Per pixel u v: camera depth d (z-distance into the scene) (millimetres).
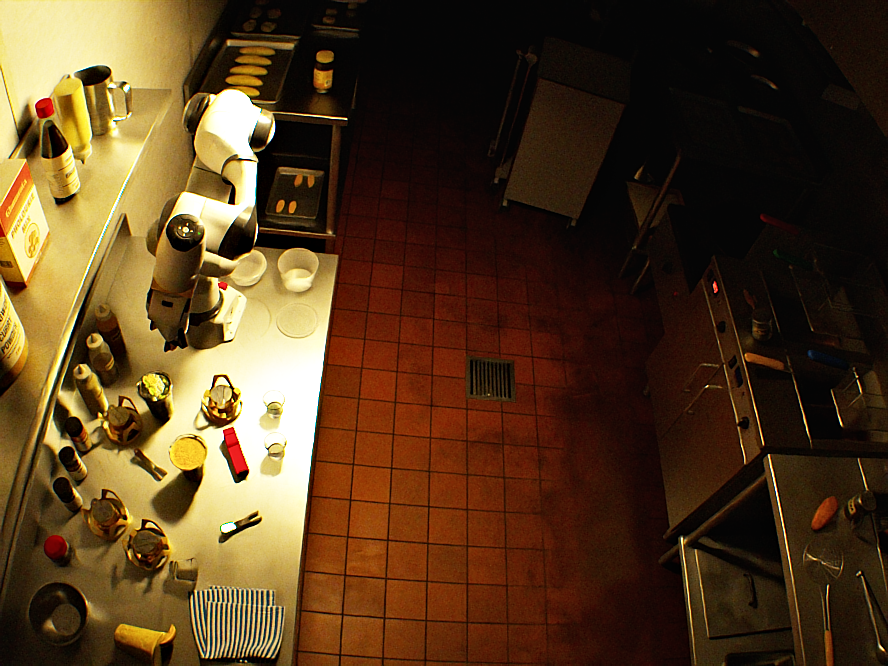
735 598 2369
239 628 1452
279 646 1433
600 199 3897
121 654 1360
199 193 1549
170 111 2284
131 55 1782
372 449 2775
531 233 3632
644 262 3665
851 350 2425
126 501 1572
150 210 2256
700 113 3020
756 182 3555
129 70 1795
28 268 1071
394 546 2559
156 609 1440
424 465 2774
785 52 3225
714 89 3209
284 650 1449
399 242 3435
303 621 2333
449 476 2765
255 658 1423
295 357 1897
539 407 3023
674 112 2981
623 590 2595
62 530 1492
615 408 3085
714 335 2417
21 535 1380
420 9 4885
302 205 3142
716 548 2497
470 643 2390
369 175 3683
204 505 1610
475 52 4619
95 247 1151
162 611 1440
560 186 3476
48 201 1195
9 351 929
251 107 1400
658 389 2862
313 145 3372
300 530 1622
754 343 2231
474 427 2913
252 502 1639
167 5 1986
